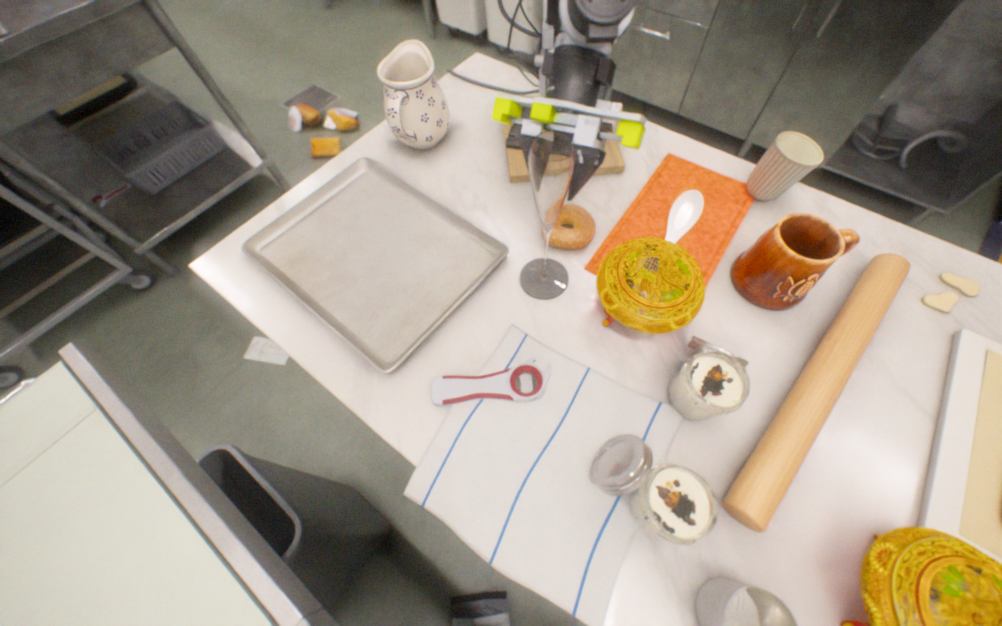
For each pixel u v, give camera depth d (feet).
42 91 3.731
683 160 2.343
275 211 2.262
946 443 1.522
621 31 1.162
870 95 4.611
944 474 1.470
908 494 1.477
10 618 1.295
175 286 5.410
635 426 1.620
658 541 1.428
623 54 6.010
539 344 1.809
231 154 5.702
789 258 1.622
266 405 4.566
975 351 1.696
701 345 1.591
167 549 1.376
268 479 2.387
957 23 3.830
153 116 5.608
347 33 8.445
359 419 4.456
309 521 2.385
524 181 2.308
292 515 2.240
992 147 4.929
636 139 1.284
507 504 1.497
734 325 1.831
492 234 2.134
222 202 6.149
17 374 4.715
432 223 2.179
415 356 1.804
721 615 1.155
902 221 5.574
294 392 4.631
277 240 2.153
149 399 4.643
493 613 3.540
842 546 1.404
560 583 1.370
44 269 5.619
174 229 5.136
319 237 2.155
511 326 1.854
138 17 3.982
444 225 2.169
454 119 2.611
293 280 2.023
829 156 5.327
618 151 2.334
